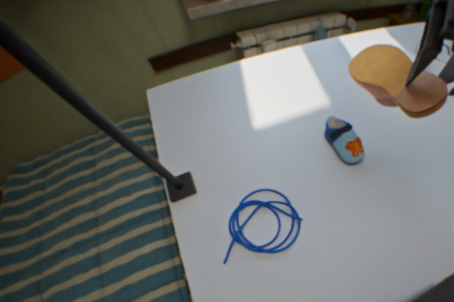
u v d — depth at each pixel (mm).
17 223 652
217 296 301
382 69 285
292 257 325
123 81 776
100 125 189
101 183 730
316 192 373
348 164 399
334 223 349
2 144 702
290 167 394
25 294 557
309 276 314
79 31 558
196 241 334
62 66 615
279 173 389
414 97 235
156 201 704
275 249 330
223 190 373
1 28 93
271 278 312
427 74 229
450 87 509
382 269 318
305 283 309
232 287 306
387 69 279
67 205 687
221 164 396
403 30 631
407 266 320
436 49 171
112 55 674
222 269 317
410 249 331
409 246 333
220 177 384
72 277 579
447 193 375
